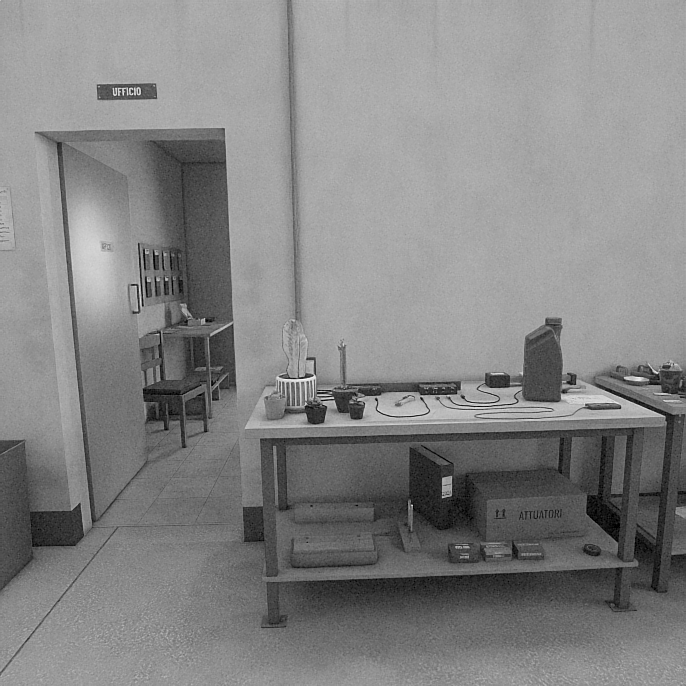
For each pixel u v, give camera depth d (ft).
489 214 7.970
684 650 5.919
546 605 6.829
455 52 7.596
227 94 7.573
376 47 7.548
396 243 7.986
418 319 8.176
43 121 7.534
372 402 7.083
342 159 7.771
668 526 6.864
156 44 7.433
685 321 8.336
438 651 6.039
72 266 8.682
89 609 6.885
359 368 8.260
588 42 7.637
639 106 7.803
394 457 8.504
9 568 7.516
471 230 7.997
